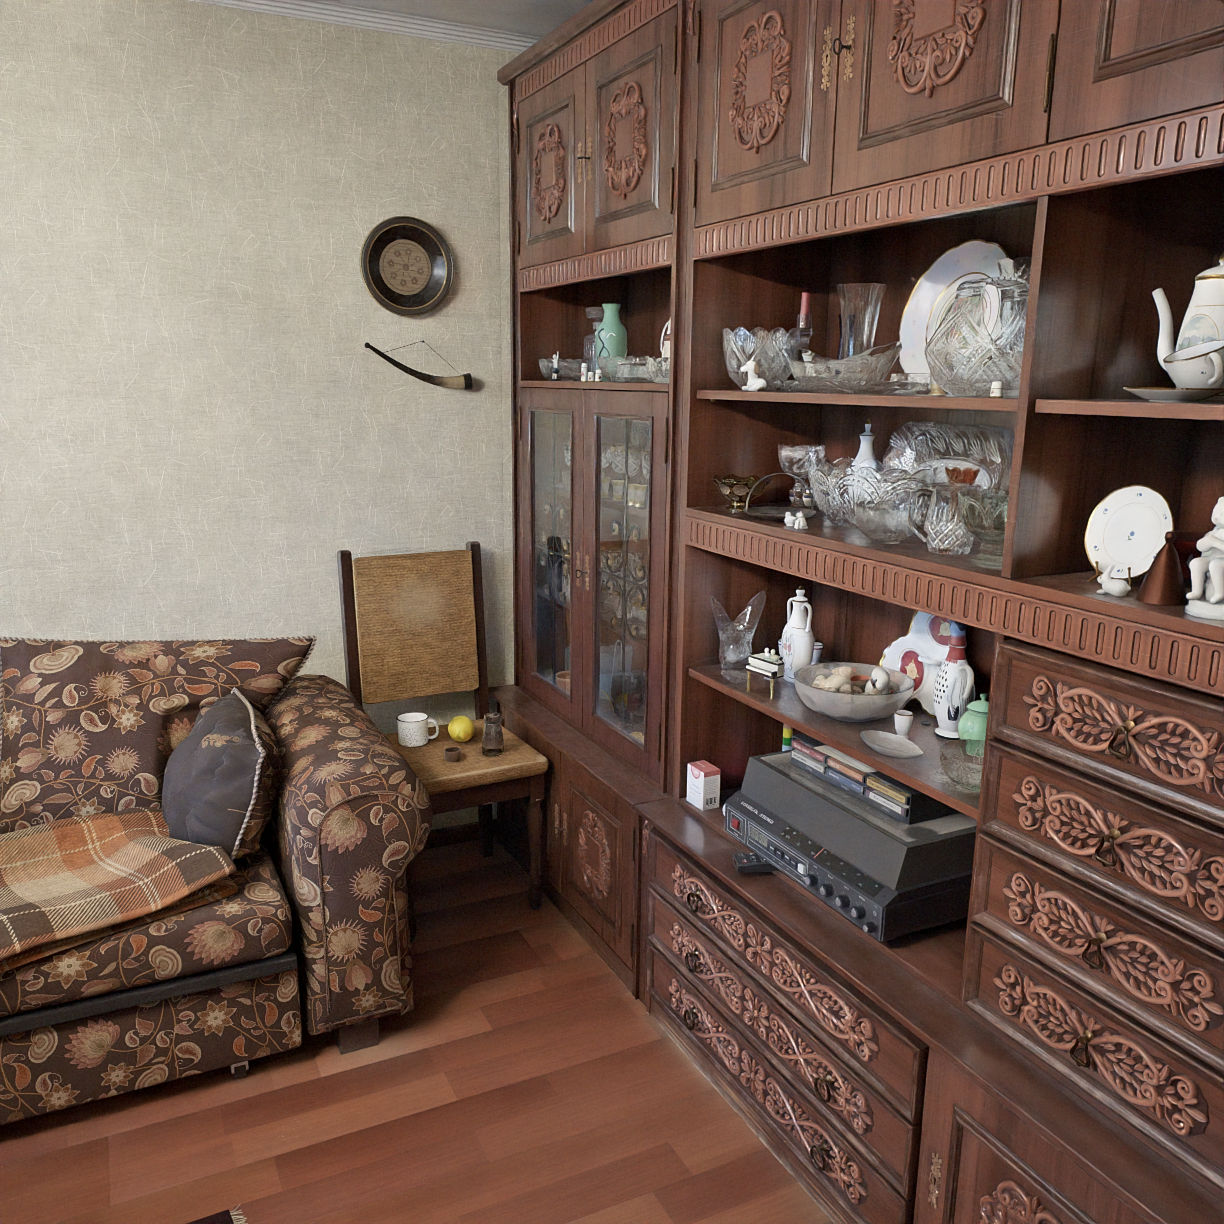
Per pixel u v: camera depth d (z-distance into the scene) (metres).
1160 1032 1.312
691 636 2.359
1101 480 1.530
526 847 3.216
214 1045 2.203
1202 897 1.255
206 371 2.836
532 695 3.233
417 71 2.917
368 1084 2.277
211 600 2.966
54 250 2.623
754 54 1.905
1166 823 1.286
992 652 1.994
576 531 2.822
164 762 2.552
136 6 2.593
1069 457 1.490
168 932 2.097
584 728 2.894
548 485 3.110
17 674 2.524
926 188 1.561
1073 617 1.392
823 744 2.090
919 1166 1.678
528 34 2.998
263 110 2.766
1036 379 1.431
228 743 2.329
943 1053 1.559
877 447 2.234
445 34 2.917
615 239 2.468
